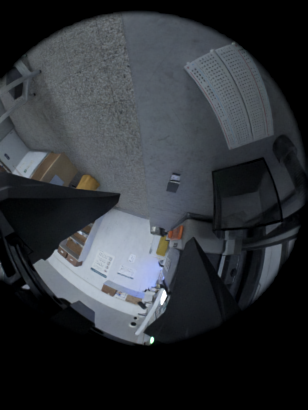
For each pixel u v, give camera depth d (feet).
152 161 0.467
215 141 0.272
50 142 4.069
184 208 0.771
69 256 6.161
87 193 0.187
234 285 0.314
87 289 5.062
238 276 0.356
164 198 0.735
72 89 1.649
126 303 4.355
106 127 2.520
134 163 3.438
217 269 0.508
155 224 1.685
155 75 0.180
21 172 4.190
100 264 6.625
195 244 0.177
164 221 1.315
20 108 2.227
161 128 0.317
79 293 4.380
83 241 7.857
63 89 1.639
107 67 1.171
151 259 6.659
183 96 0.206
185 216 0.862
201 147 0.315
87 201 0.179
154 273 5.927
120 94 1.665
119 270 6.292
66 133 3.163
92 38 0.545
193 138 0.301
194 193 0.556
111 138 2.814
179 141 0.333
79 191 0.177
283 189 0.189
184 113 0.246
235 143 0.213
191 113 0.237
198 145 0.314
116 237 8.004
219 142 0.267
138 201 6.353
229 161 0.300
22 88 0.983
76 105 2.070
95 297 4.609
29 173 3.838
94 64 1.108
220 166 0.339
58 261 6.500
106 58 0.996
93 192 0.205
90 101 1.921
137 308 3.989
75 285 5.164
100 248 7.487
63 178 4.758
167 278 0.686
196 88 0.172
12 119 3.077
